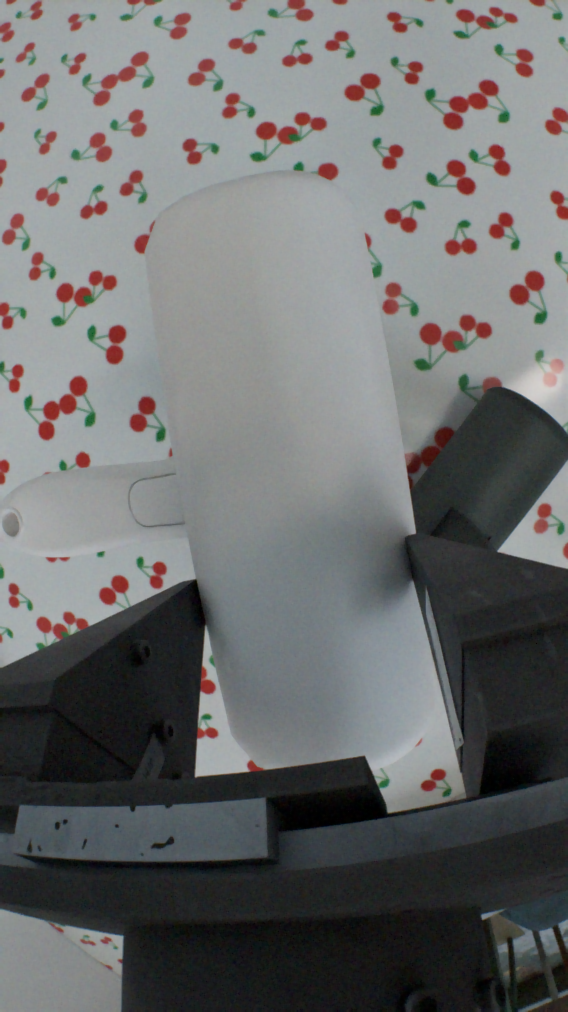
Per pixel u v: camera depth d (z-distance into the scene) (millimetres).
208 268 146
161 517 188
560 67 321
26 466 407
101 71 347
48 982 441
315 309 144
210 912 52
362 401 151
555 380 367
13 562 423
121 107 352
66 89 351
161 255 151
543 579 83
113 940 511
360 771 63
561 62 320
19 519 212
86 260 376
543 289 357
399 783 433
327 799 64
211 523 156
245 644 158
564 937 1315
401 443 175
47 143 360
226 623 159
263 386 145
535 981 1350
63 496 207
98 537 203
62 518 208
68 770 82
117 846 60
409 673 160
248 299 144
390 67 334
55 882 57
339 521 147
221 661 164
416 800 436
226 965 50
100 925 69
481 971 56
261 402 146
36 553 215
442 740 423
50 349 390
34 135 360
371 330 159
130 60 344
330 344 145
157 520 189
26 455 406
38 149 362
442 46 327
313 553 147
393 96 339
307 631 150
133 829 62
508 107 333
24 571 424
